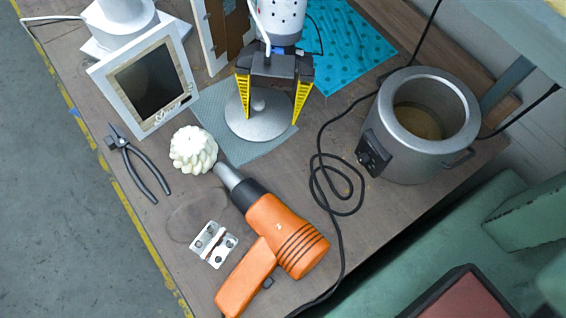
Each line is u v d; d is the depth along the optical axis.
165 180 0.707
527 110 0.643
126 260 1.415
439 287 0.578
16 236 1.445
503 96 0.673
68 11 0.881
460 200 0.818
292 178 0.713
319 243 0.582
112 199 1.514
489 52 0.705
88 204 1.504
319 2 0.904
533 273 0.646
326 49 0.843
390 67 0.827
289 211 0.623
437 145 0.579
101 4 0.702
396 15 0.815
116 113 0.766
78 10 0.882
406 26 0.808
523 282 0.640
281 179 0.712
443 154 0.575
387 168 0.670
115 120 0.759
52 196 1.515
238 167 0.720
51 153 1.595
